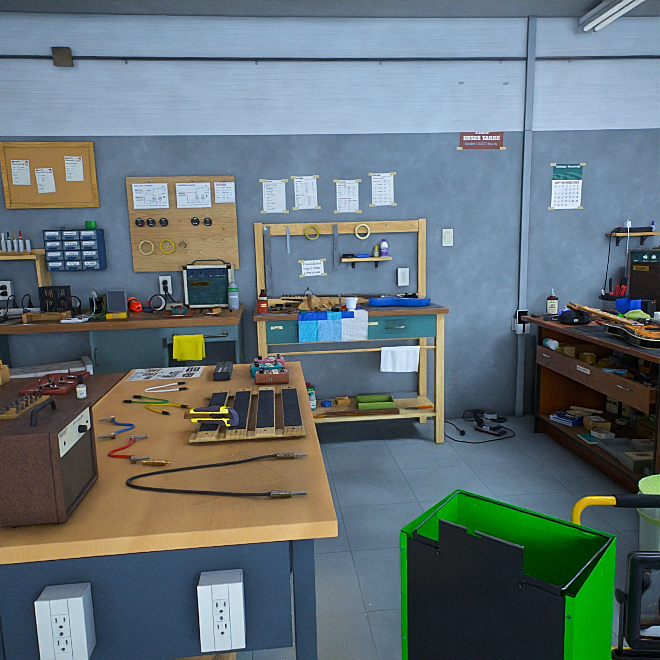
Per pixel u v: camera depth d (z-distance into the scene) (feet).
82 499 3.565
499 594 4.150
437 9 11.616
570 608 3.809
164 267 12.283
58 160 11.760
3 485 3.156
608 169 12.952
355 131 12.270
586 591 3.963
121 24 11.496
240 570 3.170
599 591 4.233
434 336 11.615
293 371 6.808
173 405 5.504
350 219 12.568
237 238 12.335
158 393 5.994
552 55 12.418
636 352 8.823
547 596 3.908
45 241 11.608
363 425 13.262
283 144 12.172
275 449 4.302
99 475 3.923
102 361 10.537
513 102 12.499
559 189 12.915
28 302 11.933
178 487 3.691
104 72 11.607
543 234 13.052
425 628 4.645
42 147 11.692
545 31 12.322
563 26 12.342
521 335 13.309
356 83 12.113
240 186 12.226
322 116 12.154
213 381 6.435
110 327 10.354
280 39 11.827
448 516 5.296
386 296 12.302
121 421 5.091
